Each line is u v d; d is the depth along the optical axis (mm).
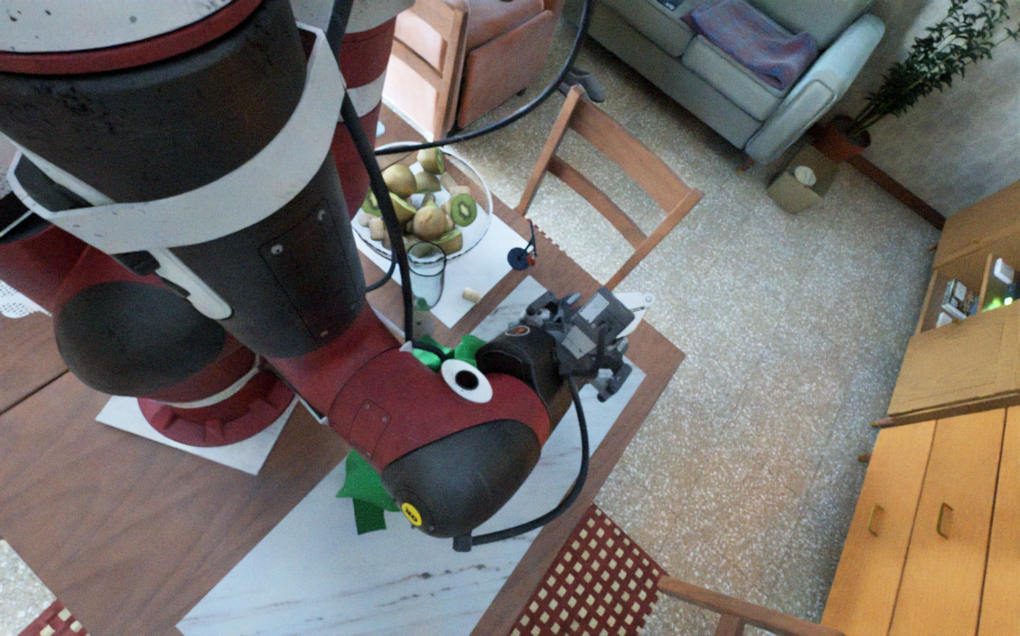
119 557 520
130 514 539
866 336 2054
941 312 1999
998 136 2149
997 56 1985
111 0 91
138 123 109
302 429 623
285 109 136
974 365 1526
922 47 1937
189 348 311
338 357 300
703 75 2036
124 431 573
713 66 1983
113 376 307
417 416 295
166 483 560
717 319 1885
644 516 1465
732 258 2057
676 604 1375
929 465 1398
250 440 594
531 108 384
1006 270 1879
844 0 1976
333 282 218
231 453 582
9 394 560
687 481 1551
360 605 555
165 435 565
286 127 139
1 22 88
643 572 951
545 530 644
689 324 1838
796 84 2047
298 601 542
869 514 1448
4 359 574
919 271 2347
